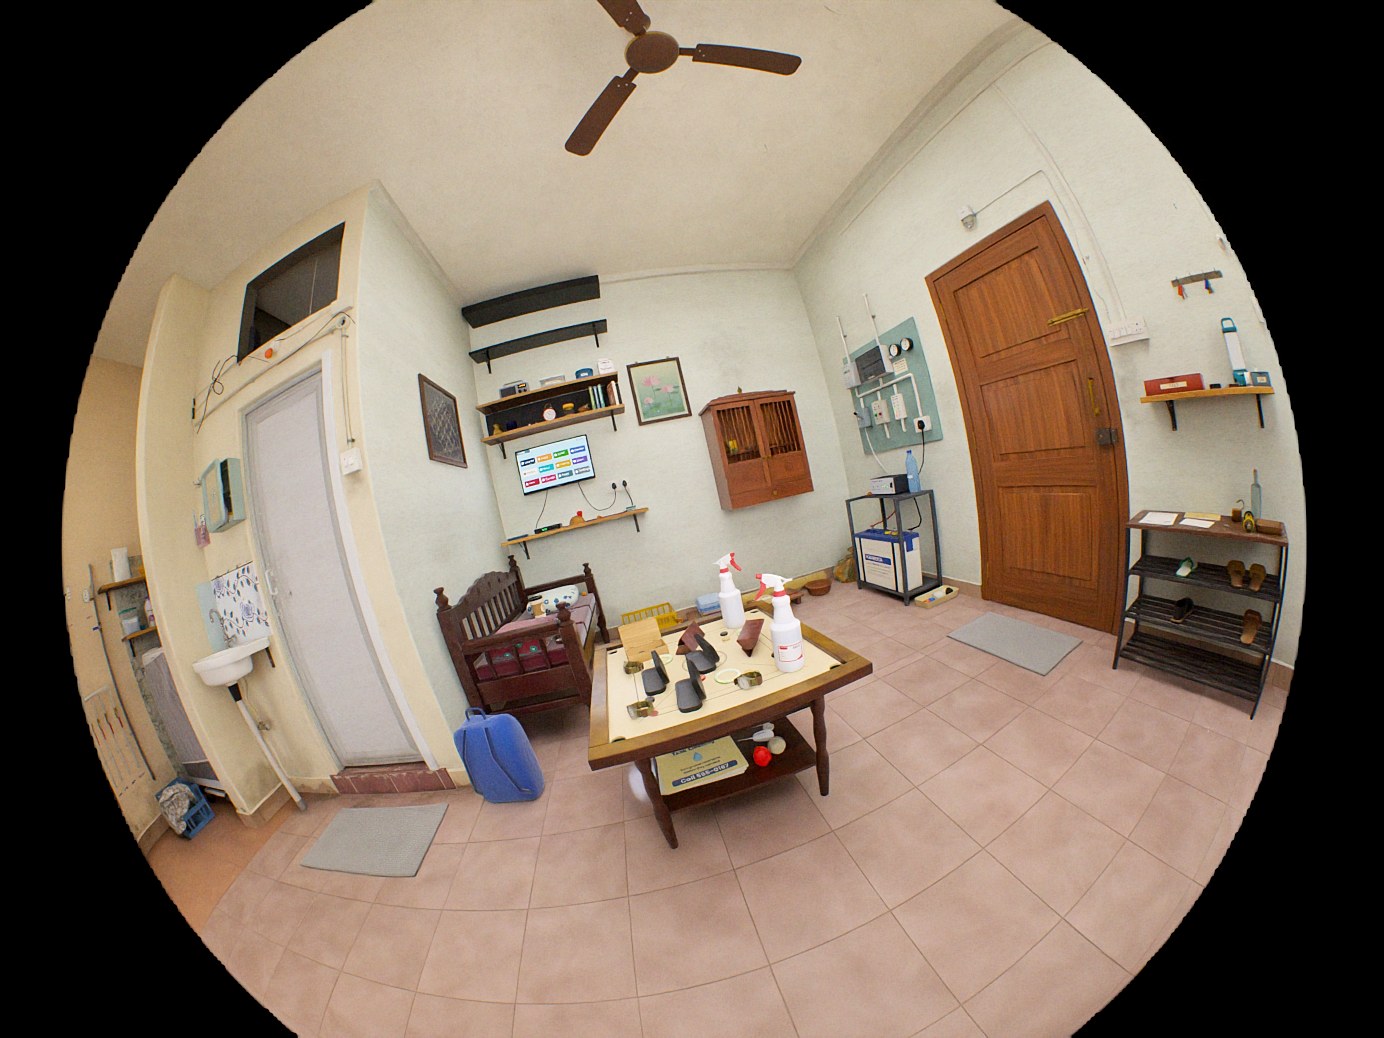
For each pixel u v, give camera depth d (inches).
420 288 64.41
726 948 22.45
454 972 18.53
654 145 53.82
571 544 111.98
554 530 100.12
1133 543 36.12
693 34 26.22
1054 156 21.91
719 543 119.96
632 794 47.17
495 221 64.66
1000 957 11.91
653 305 108.72
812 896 26.05
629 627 52.61
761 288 114.07
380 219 43.34
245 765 34.28
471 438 92.76
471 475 88.79
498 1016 14.59
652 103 42.00
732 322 113.65
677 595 119.21
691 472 116.24
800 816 37.06
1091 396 37.90
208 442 35.68
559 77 31.44
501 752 45.54
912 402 84.16
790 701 32.19
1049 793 24.62
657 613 118.65
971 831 25.95
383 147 30.77
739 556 121.54
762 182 69.95
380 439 48.56
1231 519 15.62
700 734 30.61
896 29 18.59
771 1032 13.30
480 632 74.21
